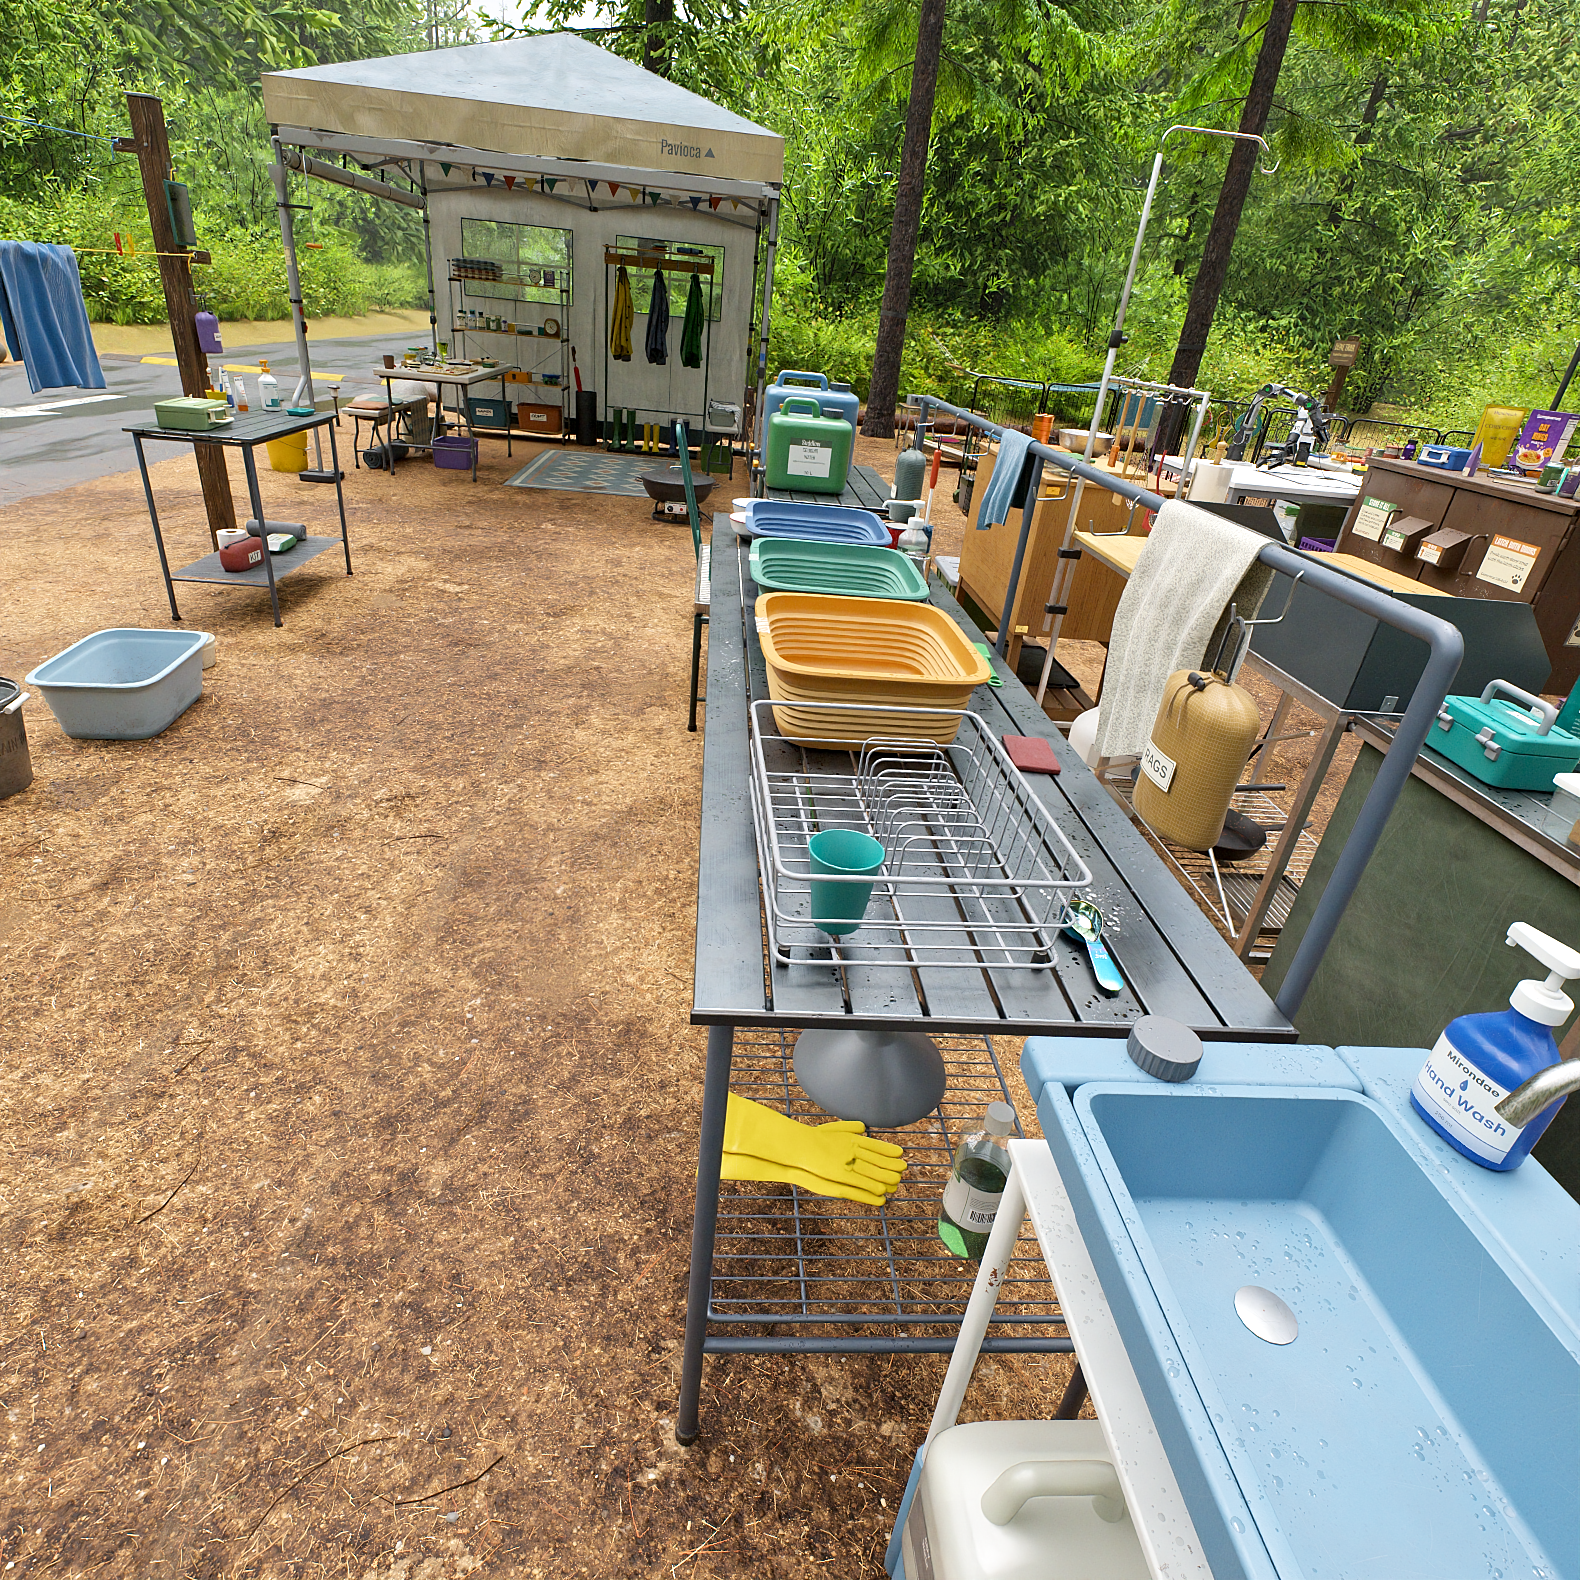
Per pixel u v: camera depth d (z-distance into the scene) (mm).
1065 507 3005
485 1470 1143
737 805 1149
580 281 8442
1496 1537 522
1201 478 2649
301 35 26328
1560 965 592
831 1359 1310
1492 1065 624
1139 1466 544
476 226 39095
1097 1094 671
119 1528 1060
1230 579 1003
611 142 5441
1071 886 824
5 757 2363
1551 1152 1278
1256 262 16566
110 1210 1406
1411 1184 641
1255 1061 717
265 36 21040
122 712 2676
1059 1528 728
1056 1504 743
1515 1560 512
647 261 8190
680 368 8856
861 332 14125
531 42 6186
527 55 6085
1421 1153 648
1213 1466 452
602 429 9053
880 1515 1144
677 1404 1236
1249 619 1046
